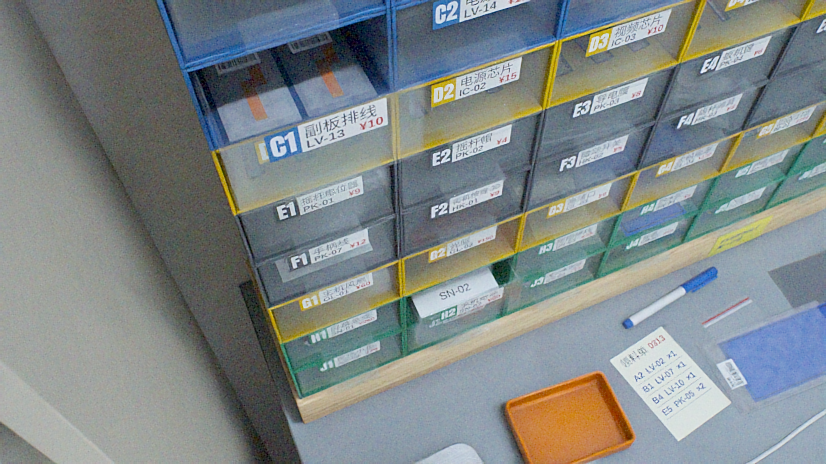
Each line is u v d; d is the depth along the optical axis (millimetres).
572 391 773
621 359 797
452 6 407
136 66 573
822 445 742
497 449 744
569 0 438
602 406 764
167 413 466
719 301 835
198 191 710
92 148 556
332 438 752
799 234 885
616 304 835
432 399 774
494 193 576
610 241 732
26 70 417
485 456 740
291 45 452
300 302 584
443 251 614
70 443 277
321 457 741
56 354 280
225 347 957
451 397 775
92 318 359
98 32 537
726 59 563
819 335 807
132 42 555
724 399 770
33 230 311
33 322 267
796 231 887
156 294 614
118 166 644
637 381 782
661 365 792
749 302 834
